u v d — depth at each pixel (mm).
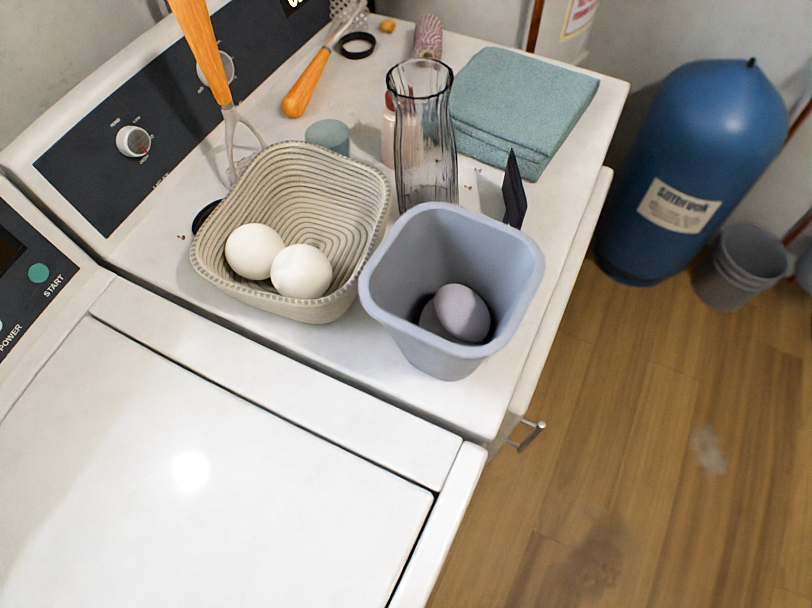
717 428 1396
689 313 1597
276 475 454
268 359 517
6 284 477
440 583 1192
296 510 438
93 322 535
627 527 1259
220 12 626
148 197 615
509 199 597
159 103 589
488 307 506
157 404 487
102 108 524
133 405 486
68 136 498
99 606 387
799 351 1526
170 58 582
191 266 578
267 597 400
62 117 490
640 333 1557
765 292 1644
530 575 1201
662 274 1515
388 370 512
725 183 1133
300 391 500
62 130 491
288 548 421
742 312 1601
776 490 1298
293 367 513
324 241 590
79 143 512
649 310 1602
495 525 1264
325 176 590
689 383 1470
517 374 512
